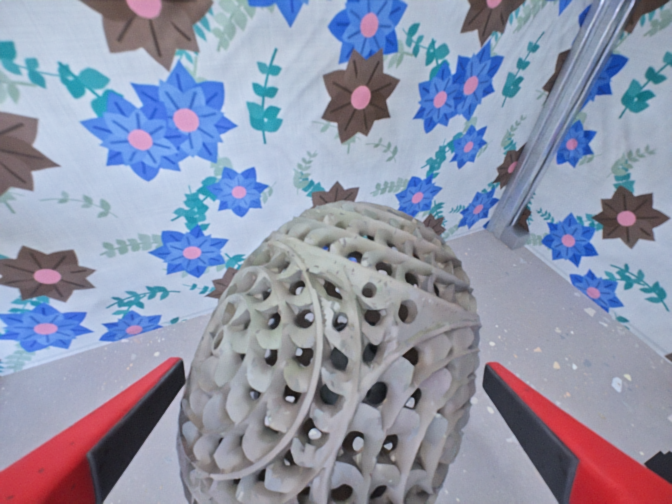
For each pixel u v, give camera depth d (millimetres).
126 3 254
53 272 379
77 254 376
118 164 329
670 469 384
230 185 396
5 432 398
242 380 78
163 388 83
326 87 363
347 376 73
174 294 478
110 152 319
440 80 417
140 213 373
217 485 76
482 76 439
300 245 87
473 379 95
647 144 445
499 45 417
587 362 485
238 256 479
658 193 448
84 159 314
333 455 68
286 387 155
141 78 290
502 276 614
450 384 82
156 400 80
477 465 383
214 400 80
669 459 392
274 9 295
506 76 456
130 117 306
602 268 544
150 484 362
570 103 492
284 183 426
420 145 477
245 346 79
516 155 587
